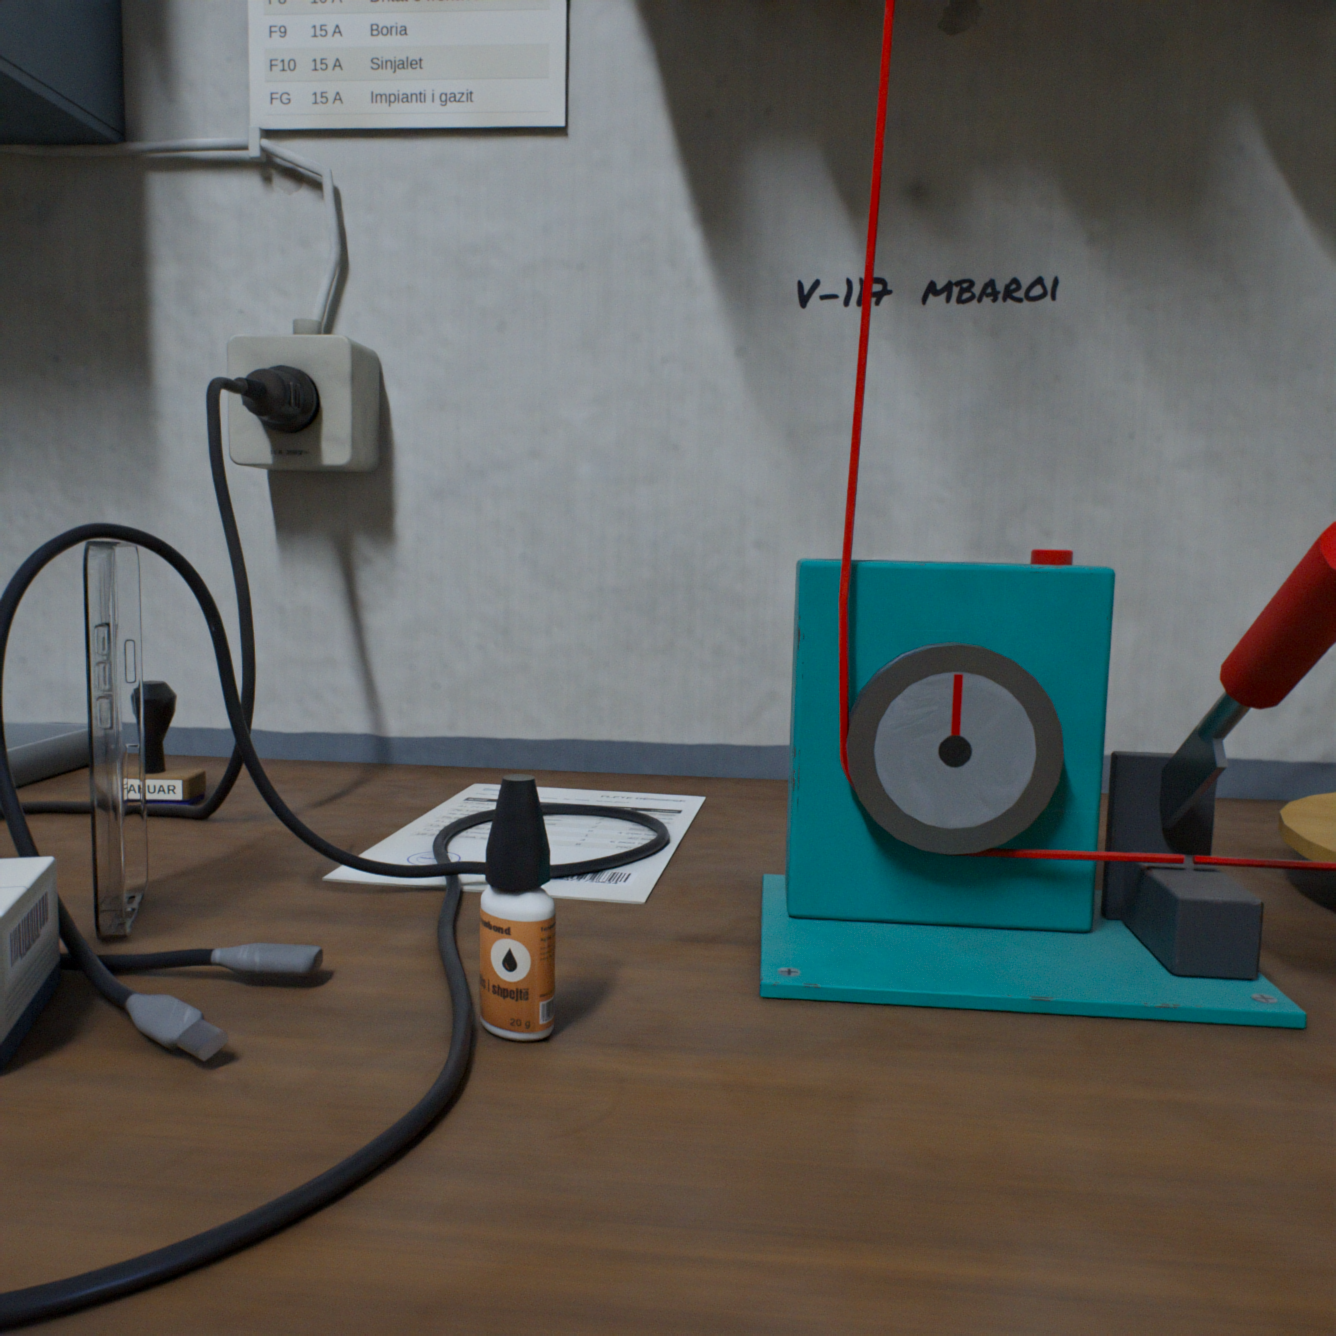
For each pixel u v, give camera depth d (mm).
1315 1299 235
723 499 744
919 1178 277
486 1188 269
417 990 386
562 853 557
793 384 732
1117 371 713
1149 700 732
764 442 737
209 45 743
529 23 718
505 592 764
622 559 754
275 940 431
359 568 771
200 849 554
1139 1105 317
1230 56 687
